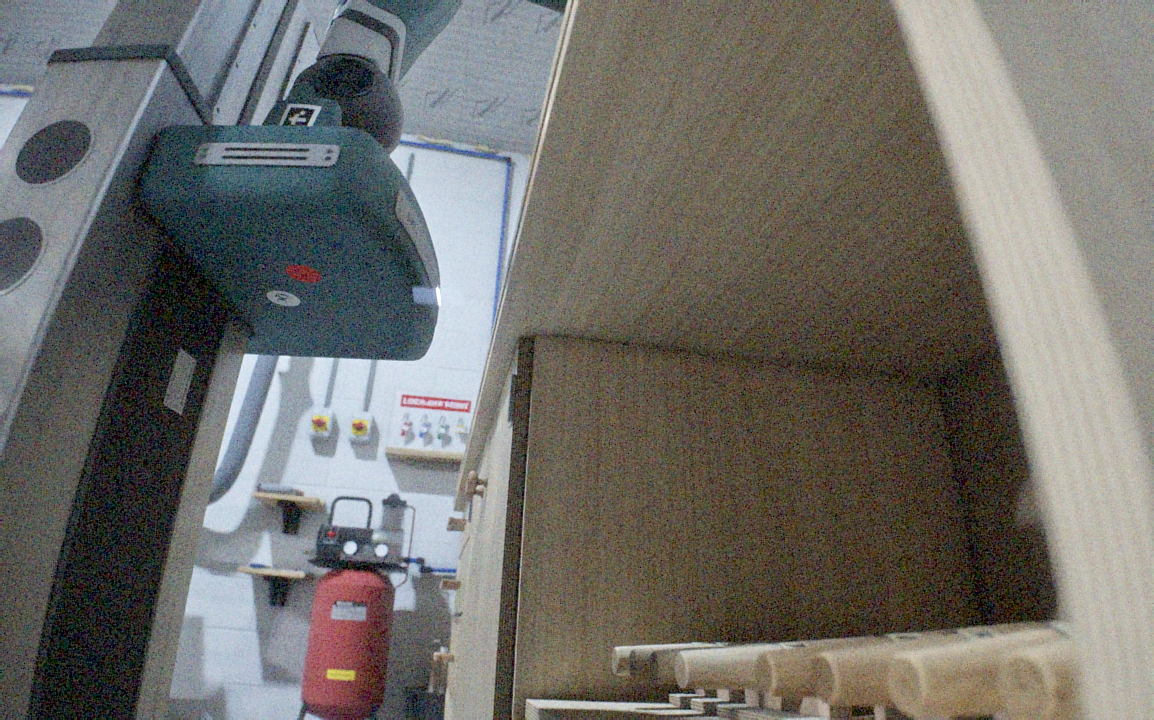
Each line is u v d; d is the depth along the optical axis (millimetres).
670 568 705
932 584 767
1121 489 82
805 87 431
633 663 519
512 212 3935
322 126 487
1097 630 81
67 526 390
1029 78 115
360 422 3096
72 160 427
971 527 805
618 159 503
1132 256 99
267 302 595
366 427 3104
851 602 734
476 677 832
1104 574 82
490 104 3888
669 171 514
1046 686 163
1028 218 104
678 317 745
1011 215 108
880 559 766
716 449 781
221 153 464
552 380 771
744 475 774
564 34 419
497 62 3697
